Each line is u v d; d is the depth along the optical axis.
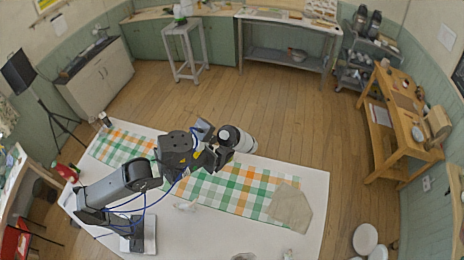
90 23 1.926
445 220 0.549
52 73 1.622
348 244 1.177
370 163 1.603
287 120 2.023
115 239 0.710
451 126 0.641
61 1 1.283
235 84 2.446
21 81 1.008
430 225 0.711
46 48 1.401
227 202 0.817
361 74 2.177
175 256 0.675
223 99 2.282
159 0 2.423
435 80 0.924
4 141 1.044
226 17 2.022
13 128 1.175
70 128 2.130
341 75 2.148
